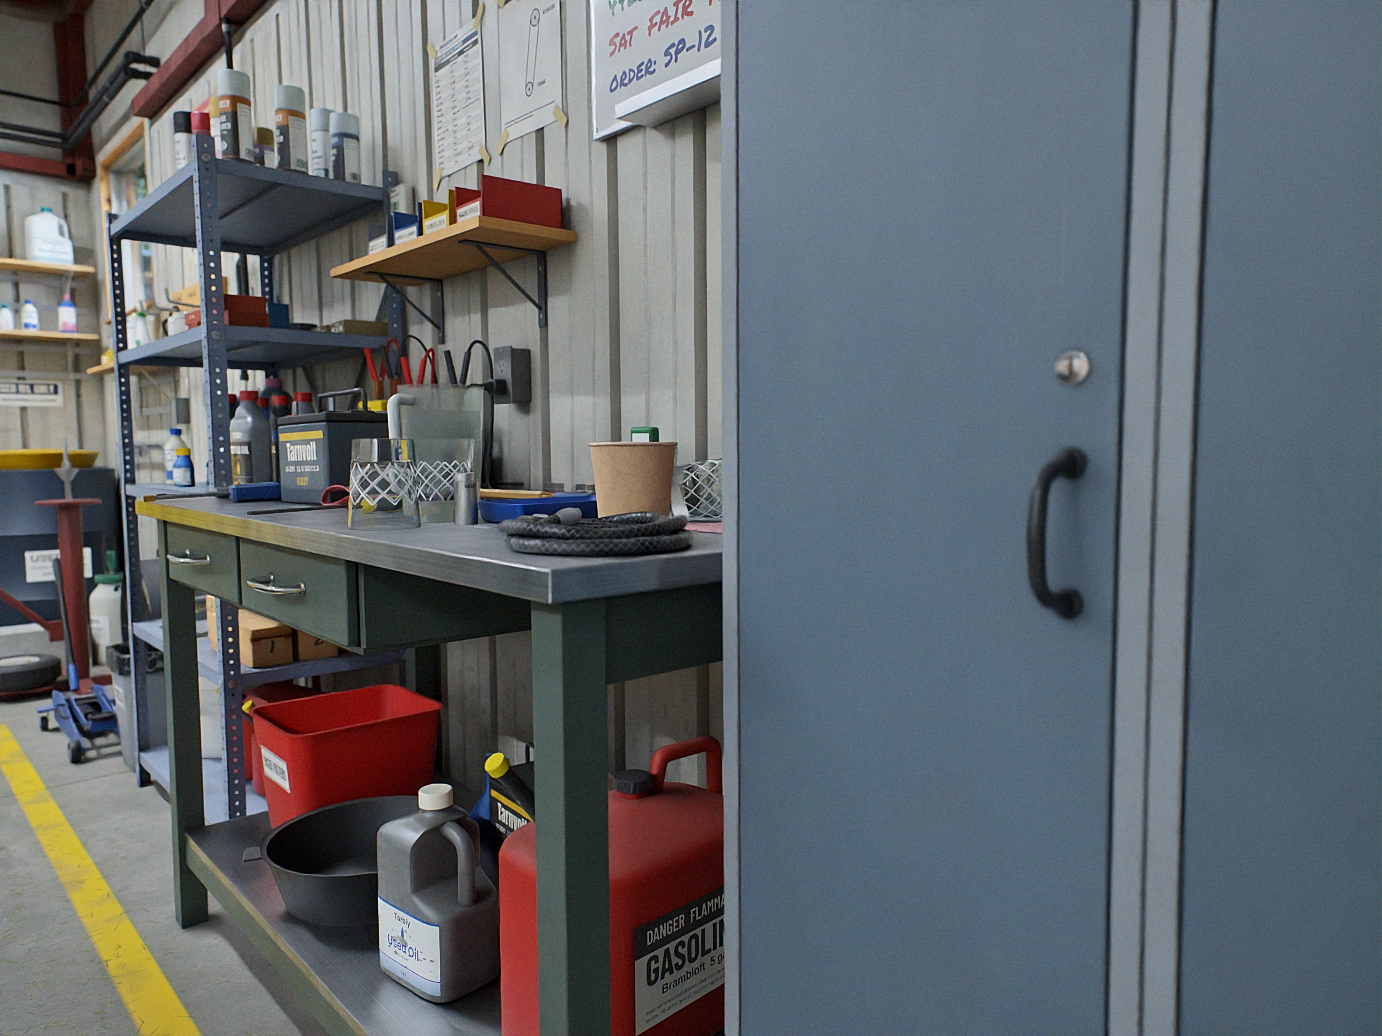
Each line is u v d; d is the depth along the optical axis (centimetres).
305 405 225.0
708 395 153.8
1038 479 59.7
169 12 367.5
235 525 145.6
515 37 189.1
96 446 496.4
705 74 139.1
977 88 65.6
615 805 126.4
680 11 151.4
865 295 73.6
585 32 172.5
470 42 202.0
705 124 153.4
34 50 472.4
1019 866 66.7
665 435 162.4
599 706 89.2
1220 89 54.4
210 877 183.1
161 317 357.4
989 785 68.0
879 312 72.7
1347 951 52.3
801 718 81.2
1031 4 62.4
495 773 112.4
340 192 220.9
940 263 68.5
